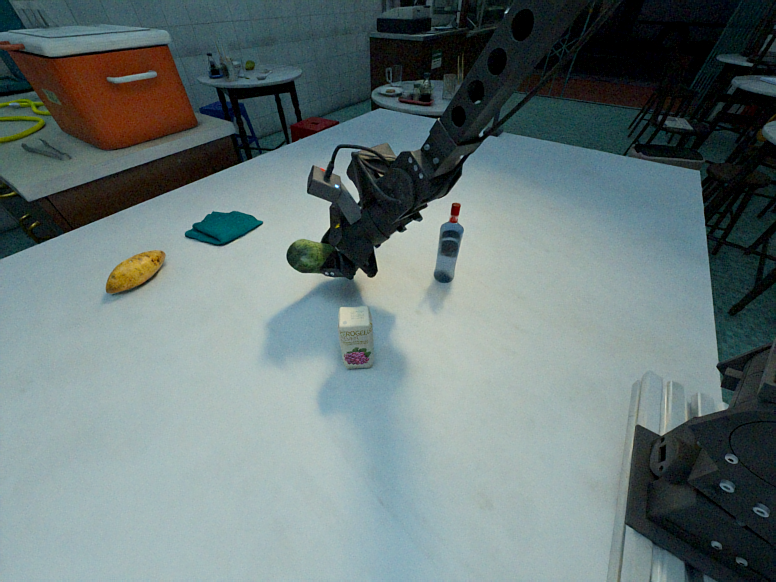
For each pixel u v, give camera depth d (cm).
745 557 24.2
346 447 37.4
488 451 37.0
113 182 80.0
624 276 59.4
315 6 336.8
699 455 25.8
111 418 39.9
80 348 47.7
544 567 29.5
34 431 38.7
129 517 32.4
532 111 418.7
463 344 48.1
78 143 85.2
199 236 67.3
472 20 354.8
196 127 94.7
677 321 51.4
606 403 41.2
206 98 284.2
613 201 80.3
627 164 97.2
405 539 31.1
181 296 55.7
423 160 33.9
